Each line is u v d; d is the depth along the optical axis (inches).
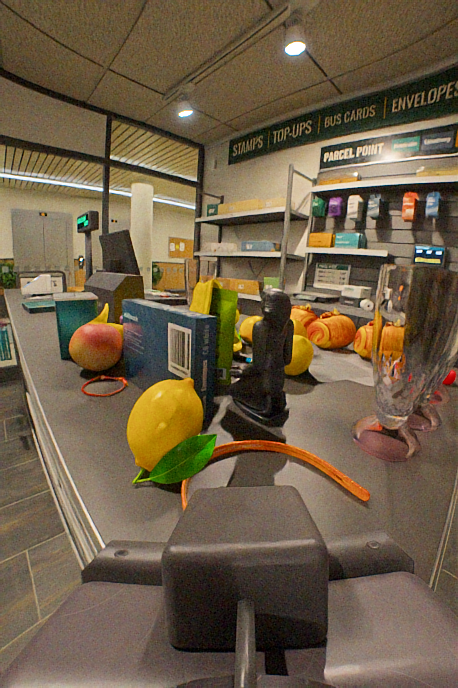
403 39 49.42
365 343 21.20
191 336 10.36
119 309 25.03
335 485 8.53
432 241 64.01
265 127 94.43
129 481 8.08
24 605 28.31
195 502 2.61
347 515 7.32
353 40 51.12
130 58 60.79
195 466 8.02
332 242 80.09
